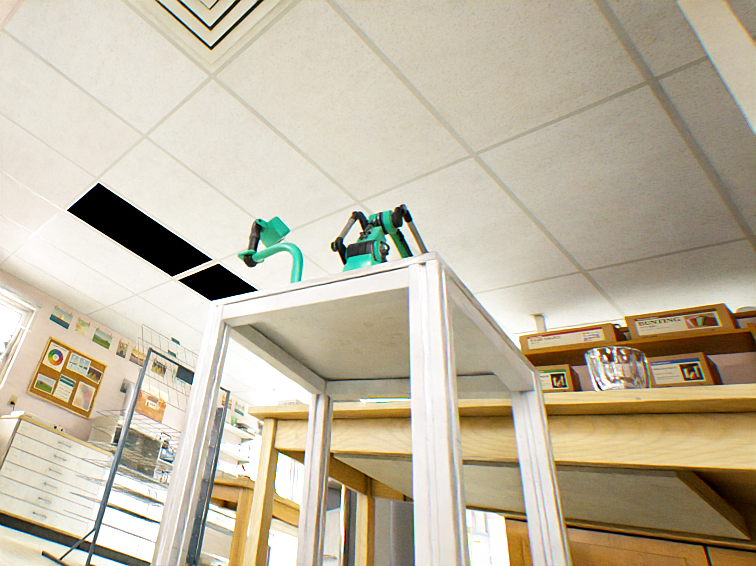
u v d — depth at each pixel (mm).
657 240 2382
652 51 1717
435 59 1964
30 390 4929
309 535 991
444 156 2338
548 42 1791
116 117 2773
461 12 1792
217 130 2627
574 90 1906
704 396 760
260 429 6487
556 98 1952
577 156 2135
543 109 2005
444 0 1776
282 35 2070
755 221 2146
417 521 524
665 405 803
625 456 835
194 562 2633
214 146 2734
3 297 5173
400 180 2542
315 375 1142
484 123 2134
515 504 1256
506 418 1010
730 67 985
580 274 2726
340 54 2064
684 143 1952
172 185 3136
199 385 918
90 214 3734
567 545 723
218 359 943
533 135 2113
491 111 2078
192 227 3466
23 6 2335
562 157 2160
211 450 2966
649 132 1956
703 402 764
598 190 2245
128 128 2818
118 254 4131
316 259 3346
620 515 1088
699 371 2245
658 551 1817
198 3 2050
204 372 918
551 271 2774
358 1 1866
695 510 936
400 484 1431
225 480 3052
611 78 1830
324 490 1045
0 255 4888
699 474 979
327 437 1105
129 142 2916
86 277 4716
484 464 1080
